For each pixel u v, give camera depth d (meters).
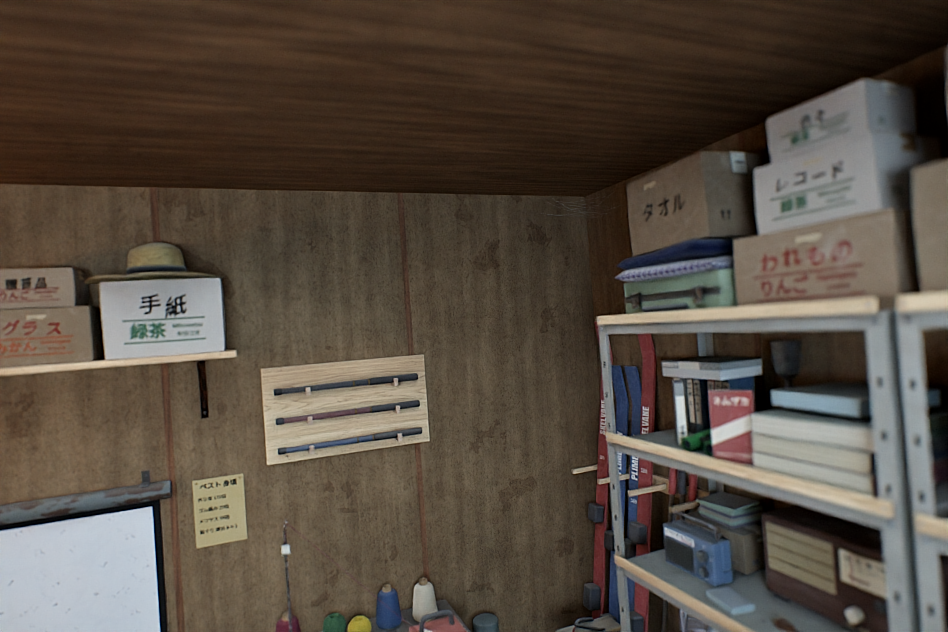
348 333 2.276
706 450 1.585
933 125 1.364
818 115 1.290
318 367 2.212
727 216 1.567
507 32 1.124
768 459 1.373
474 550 2.439
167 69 1.177
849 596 1.368
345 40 1.111
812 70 1.415
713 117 1.714
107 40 1.051
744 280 1.425
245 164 1.849
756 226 1.600
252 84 1.274
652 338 2.335
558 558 2.588
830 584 1.409
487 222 2.522
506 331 2.536
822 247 1.233
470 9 1.033
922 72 1.378
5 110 1.318
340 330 2.265
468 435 2.449
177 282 1.798
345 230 2.288
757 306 1.292
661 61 1.304
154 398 2.015
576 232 2.692
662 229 1.712
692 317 1.478
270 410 2.141
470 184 2.323
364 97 1.387
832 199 1.246
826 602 1.424
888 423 1.056
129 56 1.114
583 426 2.664
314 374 2.206
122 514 1.957
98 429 1.949
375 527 2.286
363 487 2.274
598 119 1.660
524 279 2.579
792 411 1.391
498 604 2.470
